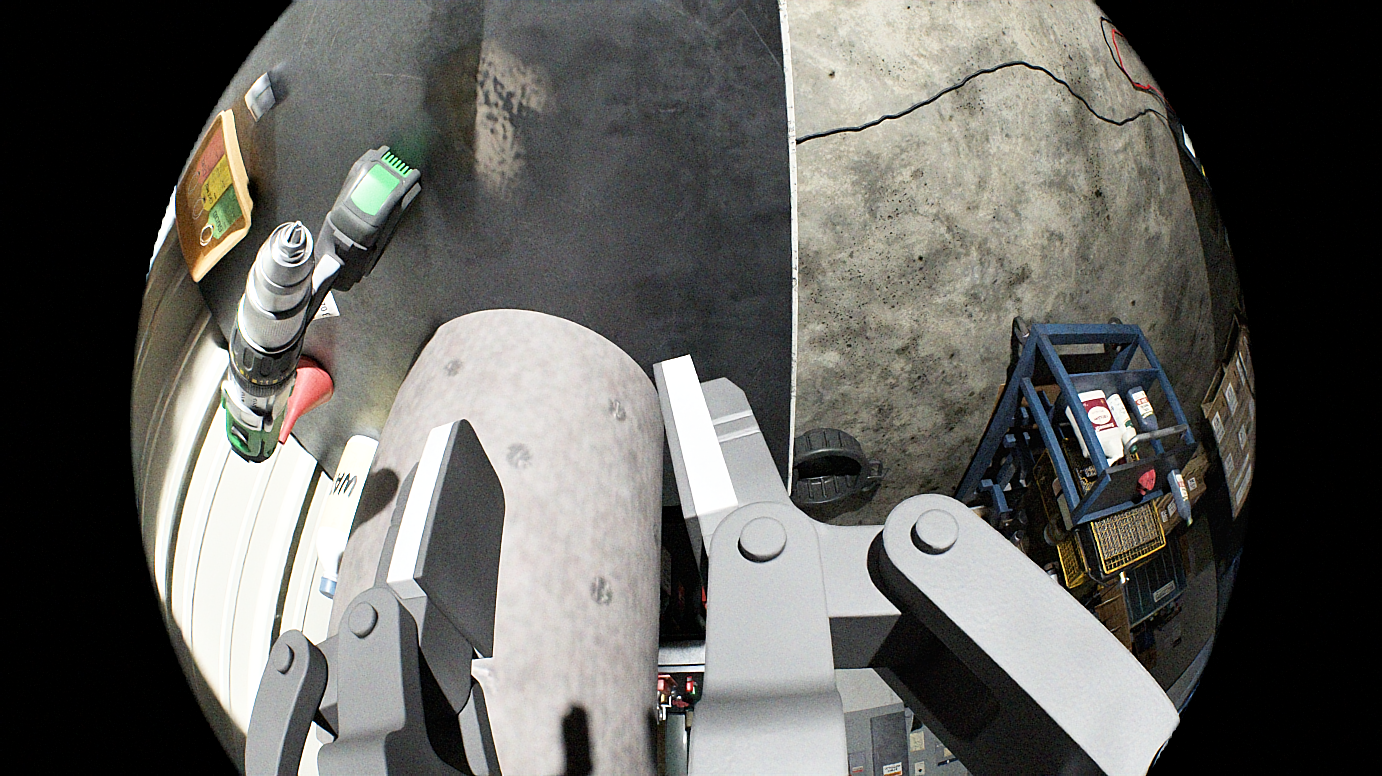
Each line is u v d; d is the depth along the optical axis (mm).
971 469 2207
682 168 349
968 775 3695
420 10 220
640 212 378
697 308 453
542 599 310
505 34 254
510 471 350
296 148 277
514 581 306
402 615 53
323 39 203
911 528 50
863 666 57
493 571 83
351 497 536
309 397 477
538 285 428
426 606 59
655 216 381
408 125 295
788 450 622
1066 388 1330
